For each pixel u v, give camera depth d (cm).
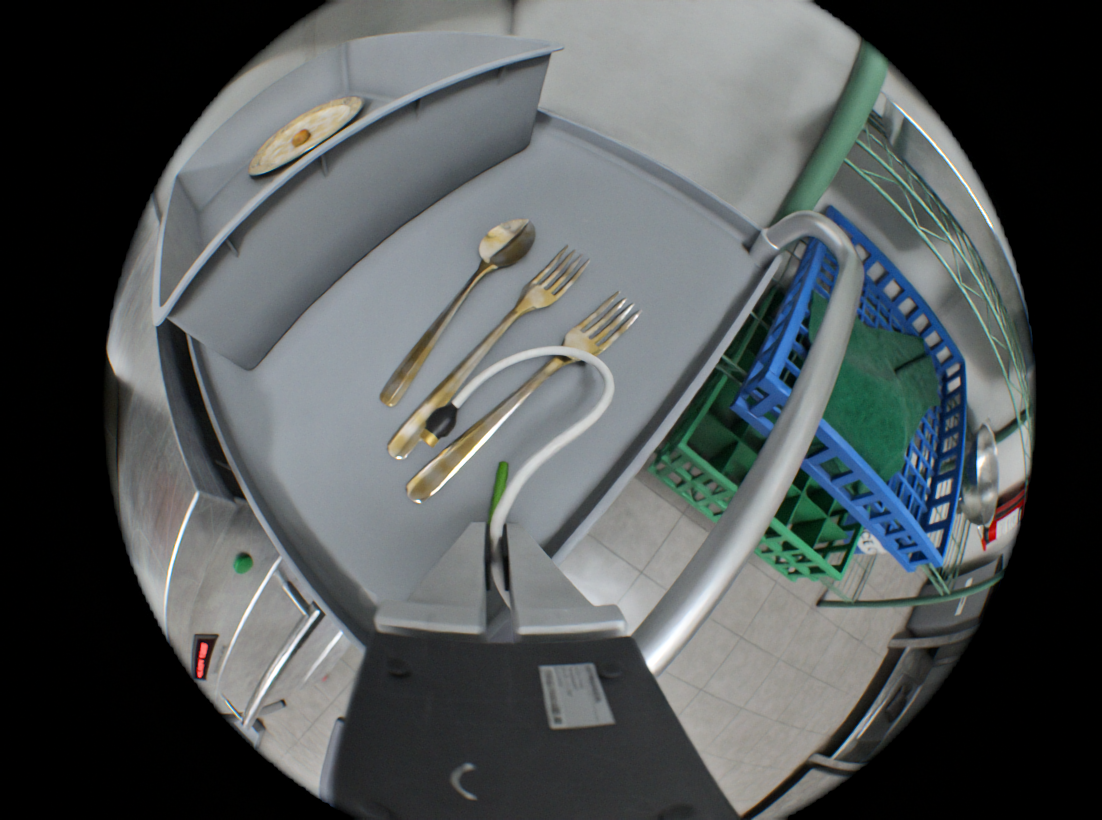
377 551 20.9
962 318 45.8
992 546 55.1
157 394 15.1
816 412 16.7
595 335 27.1
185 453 14.6
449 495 22.6
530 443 24.1
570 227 30.5
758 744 77.5
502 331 25.7
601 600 96.8
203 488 14.7
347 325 25.9
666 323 27.9
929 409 53.9
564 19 54.4
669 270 29.8
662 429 22.8
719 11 35.2
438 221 29.9
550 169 33.3
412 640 7.7
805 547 64.9
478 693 6.2
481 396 24.9
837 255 23.1
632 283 28.9
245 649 27.0
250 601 26.3
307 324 25.7
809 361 18.4
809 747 73.3
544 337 26.7
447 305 26.3
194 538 13.9
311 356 24.8
